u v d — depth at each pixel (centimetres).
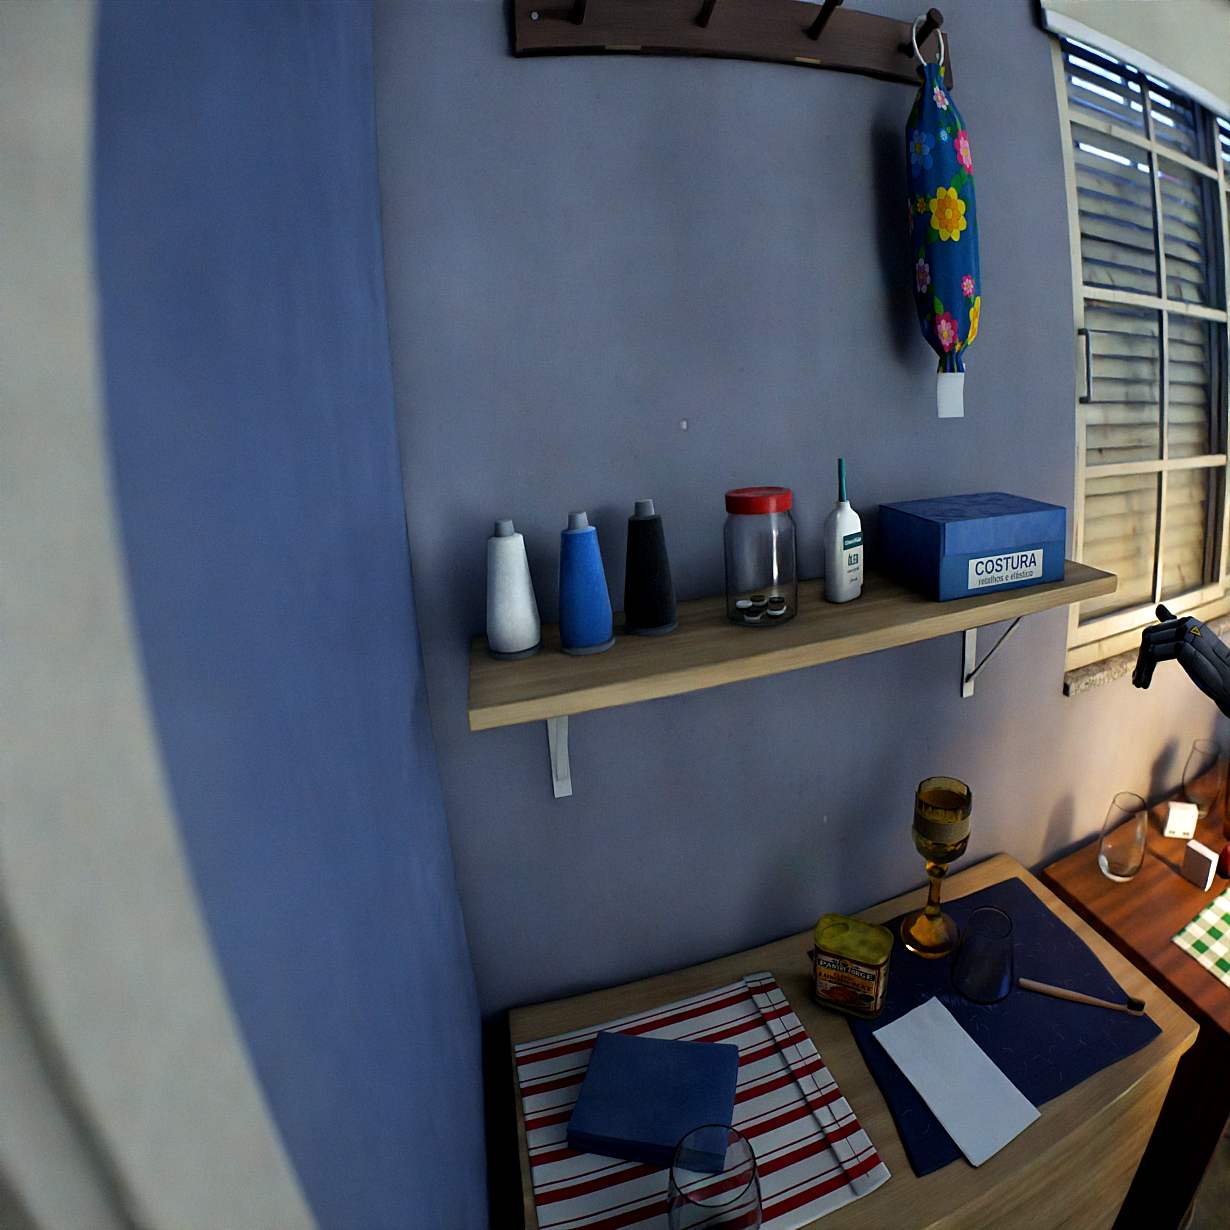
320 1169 20.9
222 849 18.6
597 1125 63.1
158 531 16.6
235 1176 13.1
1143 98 85.6
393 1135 31.9
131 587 14.9
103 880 10.7
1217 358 98.5
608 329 72.7
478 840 80.0
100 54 12.2
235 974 17.9
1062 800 101.4
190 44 17.8
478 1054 74.8
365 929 34.6
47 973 8.4
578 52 65.6
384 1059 33.5
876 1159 56.8
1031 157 79.4
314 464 35.1
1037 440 87.2
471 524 73.4
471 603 74.9
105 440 13.8
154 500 16.5
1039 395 86.0
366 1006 32.0
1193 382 103.4
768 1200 55.7
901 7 72.0
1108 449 102.0
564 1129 66.1
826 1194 55.0
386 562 56.6
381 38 61.6
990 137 77.6
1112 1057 58.6
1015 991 72.2
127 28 13.4
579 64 66.5
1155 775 107.8
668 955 88.7
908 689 89.2
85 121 10.7
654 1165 61.1
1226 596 109.2
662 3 65.4
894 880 95.1
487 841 80.3
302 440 32.9
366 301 54.8
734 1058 68.5
